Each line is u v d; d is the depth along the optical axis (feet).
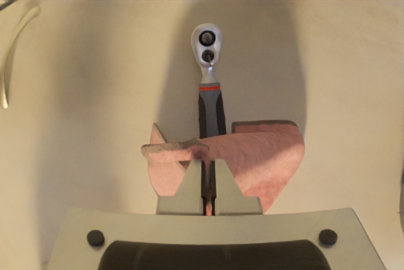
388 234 1.110
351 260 0.258
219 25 1.076
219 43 0.892
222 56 1.066
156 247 0.196
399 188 1.138
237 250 0.205
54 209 0.886
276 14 1.119
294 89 1.100
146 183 0.973
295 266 0.189
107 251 0.174
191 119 1.025
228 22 1.083
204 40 0.859
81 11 0.981
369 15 1.194
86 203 0.919
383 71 1.176
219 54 0.899
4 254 0.788
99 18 0.994
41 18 0.941
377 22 1.197
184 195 0.367
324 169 1.089
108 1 1.007
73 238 0.224
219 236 0.272
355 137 1.123
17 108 0.889
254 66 1.083
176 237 0.261
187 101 1.029
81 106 0.953
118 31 1.005
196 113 1.030
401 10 1.231
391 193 1.129
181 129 1.015
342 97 1.130
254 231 0.285
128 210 0.949
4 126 0.866
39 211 0.868
